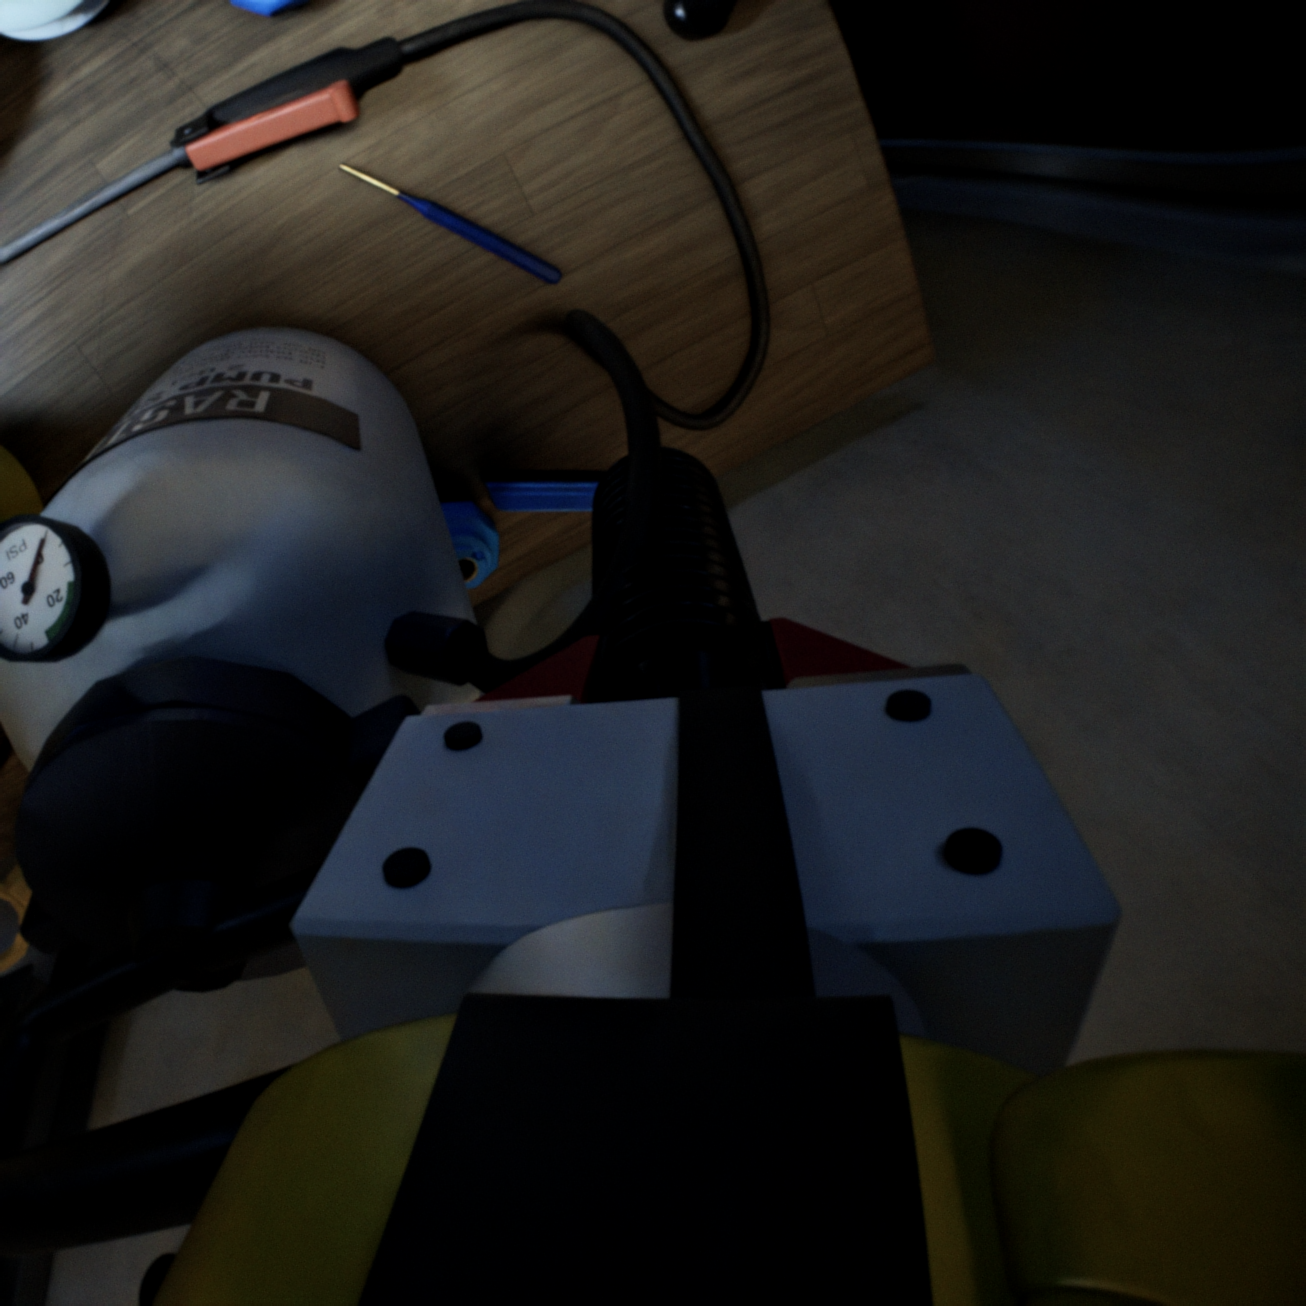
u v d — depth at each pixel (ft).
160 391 1.147
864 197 1.519
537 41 1.321
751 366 1.675
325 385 1.157
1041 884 0.225
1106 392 1.495
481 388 1.682
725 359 1.696
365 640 0.830
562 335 1.637
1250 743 0.845
